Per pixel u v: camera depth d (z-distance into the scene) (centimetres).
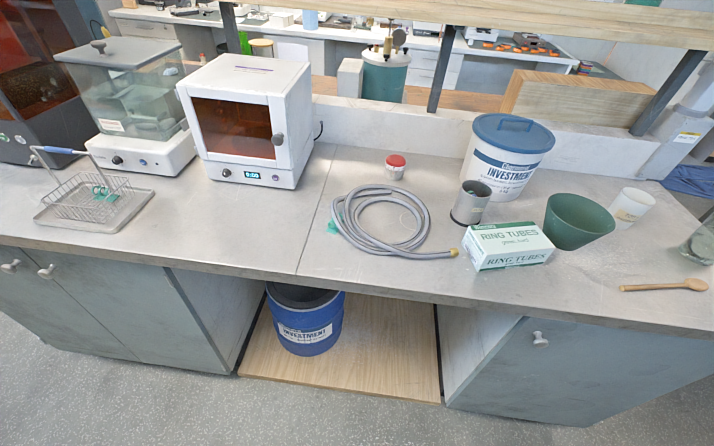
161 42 81.8
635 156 98.1
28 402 120.2
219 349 109.9
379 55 111.5
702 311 64.7
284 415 122.8
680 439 126.1
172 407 122.2
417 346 143.3
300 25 251.6
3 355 132.0
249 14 258.4
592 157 100.0
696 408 135.3
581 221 77.1
